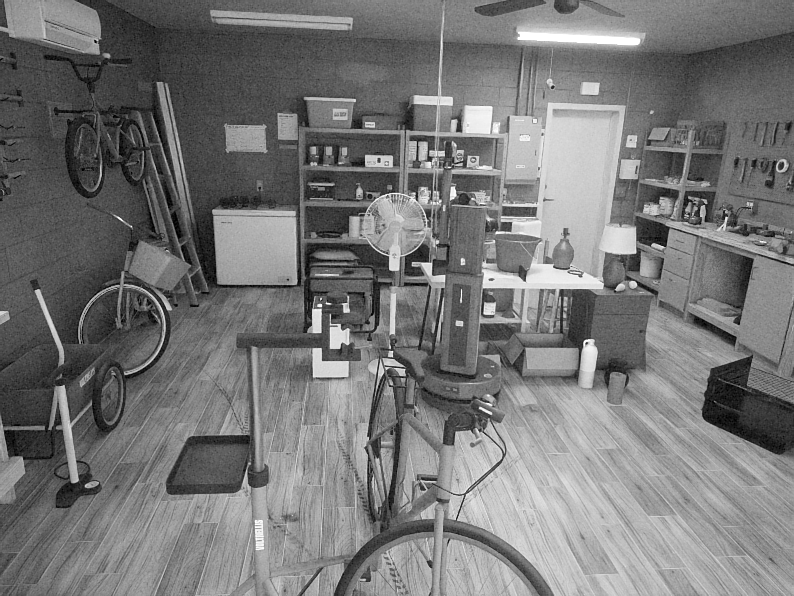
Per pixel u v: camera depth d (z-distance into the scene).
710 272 5.487
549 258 5.091
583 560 2.410
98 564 2.298
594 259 7.239
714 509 2.772
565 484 2.930
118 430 3.294
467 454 3.172
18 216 3.430
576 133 6.817
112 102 4.814
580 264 7.301
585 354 3.988
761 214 5.365
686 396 3.980
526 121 6.459
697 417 3.685
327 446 3.203
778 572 2.380
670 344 4.976
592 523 2.642
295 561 2.349
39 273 3.671
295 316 5.370
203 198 6.480
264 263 6.171
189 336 4.777
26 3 3.279
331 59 6.180
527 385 4.067
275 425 3.410
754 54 5.468
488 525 2.605
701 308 5.353
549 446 3.282
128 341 4.623
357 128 6.410
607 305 4.173
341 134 6.413
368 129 6.070
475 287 3.405
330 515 2.635
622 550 2.476
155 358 3.922
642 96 6.590
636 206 6.876
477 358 3.878
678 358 4.665
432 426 3.459
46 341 3.763
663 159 6.826
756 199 5.431
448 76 6.337
